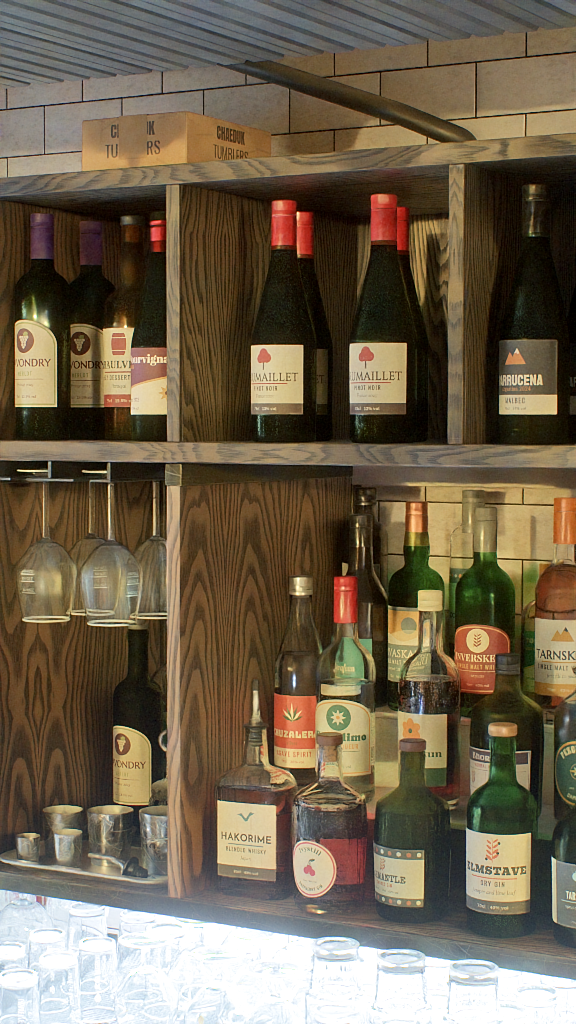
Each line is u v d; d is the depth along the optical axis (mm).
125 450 2442
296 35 2126
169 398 2406
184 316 2403
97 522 2821
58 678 2749
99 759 2841
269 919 2364
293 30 2099
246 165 2334
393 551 2802
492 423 2277
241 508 2534
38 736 2712
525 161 2175
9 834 2660
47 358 2543
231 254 2496
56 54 2239
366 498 2743
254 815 2423
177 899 2432
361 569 2668
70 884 2516
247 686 2560
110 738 2864
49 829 2633
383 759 2633
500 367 2216
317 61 2831
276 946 2933
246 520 2546
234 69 2832
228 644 2515
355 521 2669
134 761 2795
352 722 2500
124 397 2560
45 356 2542
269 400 2357
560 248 2446
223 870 2445
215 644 2487
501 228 2285
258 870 2424
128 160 2676
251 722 2442
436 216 2730
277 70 2786
